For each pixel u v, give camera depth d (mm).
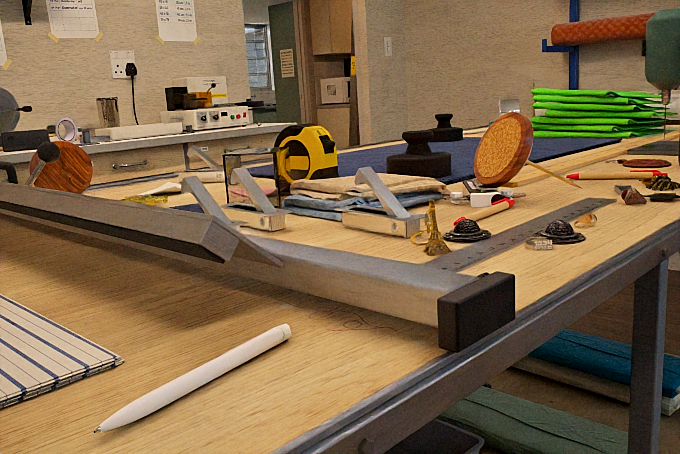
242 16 3295
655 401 821
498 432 1439
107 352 388
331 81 6549
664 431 1479
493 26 3779
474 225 633
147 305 493
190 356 389
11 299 516
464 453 1255
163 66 3001
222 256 423
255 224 748
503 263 544
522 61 3693
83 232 716
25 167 2183
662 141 1308
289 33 6757
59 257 671
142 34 2908
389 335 402
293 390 336
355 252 613
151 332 434
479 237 621
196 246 413
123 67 2850
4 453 291
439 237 587
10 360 385
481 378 370
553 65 3567
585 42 3259
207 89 2934
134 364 382
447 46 4031
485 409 1532
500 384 1764
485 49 3846
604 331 2578
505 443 1413
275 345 392
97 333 439
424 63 4180
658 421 840
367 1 3956
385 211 703
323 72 6747
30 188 640
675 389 1493
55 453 289
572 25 3274
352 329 415
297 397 328
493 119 3902
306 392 333
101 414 323
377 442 305
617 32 3113
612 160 1124
